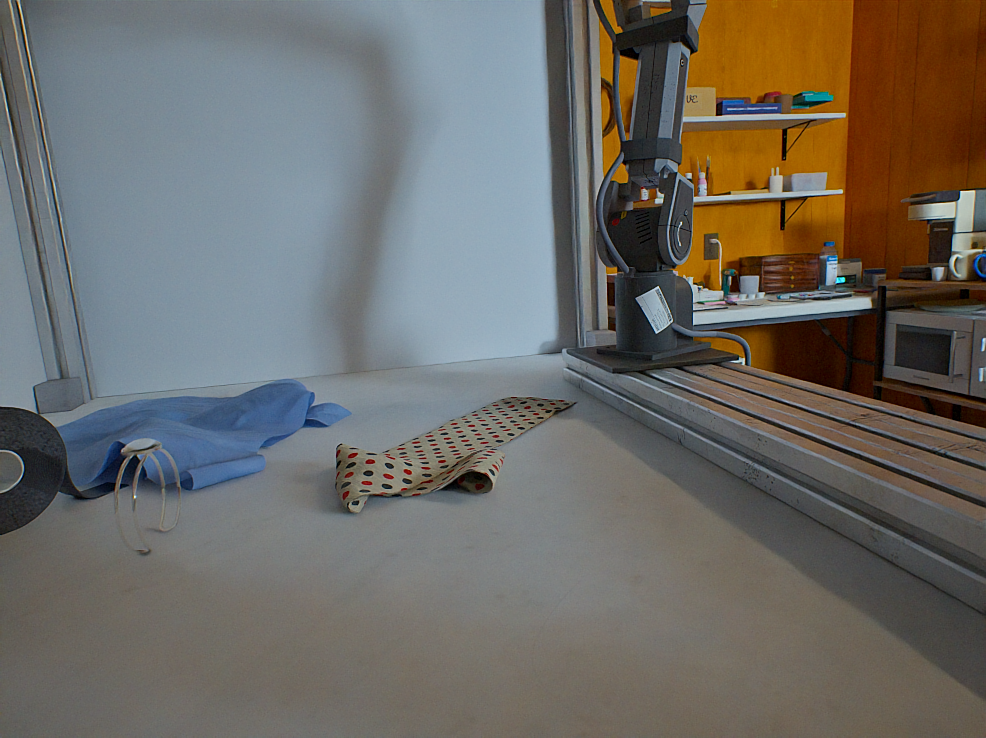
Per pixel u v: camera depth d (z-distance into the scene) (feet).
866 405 1.507
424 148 3.030
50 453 1.479
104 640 0.966
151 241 2.837
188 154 2.815
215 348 2.965
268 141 2.877
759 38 8.888
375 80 2.936
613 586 1.023
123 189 2.781
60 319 2.690
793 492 1.260
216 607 1.037
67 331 2.703
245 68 2.811
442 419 2.126
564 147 3.178
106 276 2.819
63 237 2.718
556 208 3.218
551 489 1.449
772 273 8.604
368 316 3.096
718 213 9.168
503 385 2.604
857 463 1.128
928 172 8.201
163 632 0.976
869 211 9.164
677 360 2.088
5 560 1.266
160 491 1.601
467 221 3.129
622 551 1.137
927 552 0.972
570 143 3.143
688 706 0.753
